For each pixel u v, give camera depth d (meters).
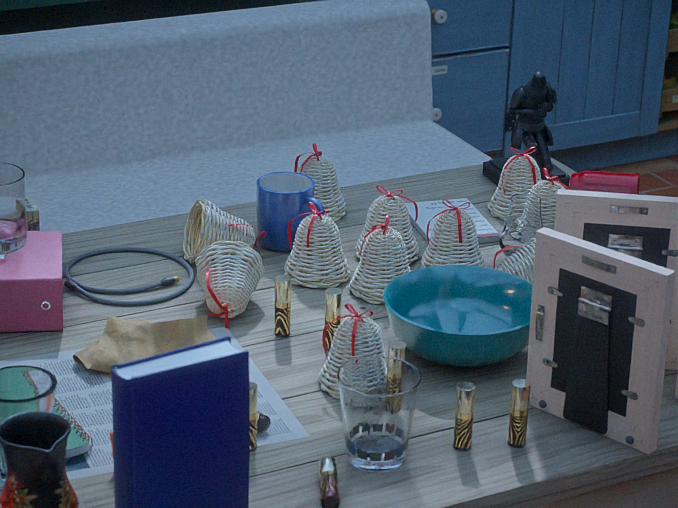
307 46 3.597
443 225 2.347
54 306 2.169
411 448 1.944
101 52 3.401
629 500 2.062
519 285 2.188
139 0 4.567
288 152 3.567
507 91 4.581
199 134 3.537
